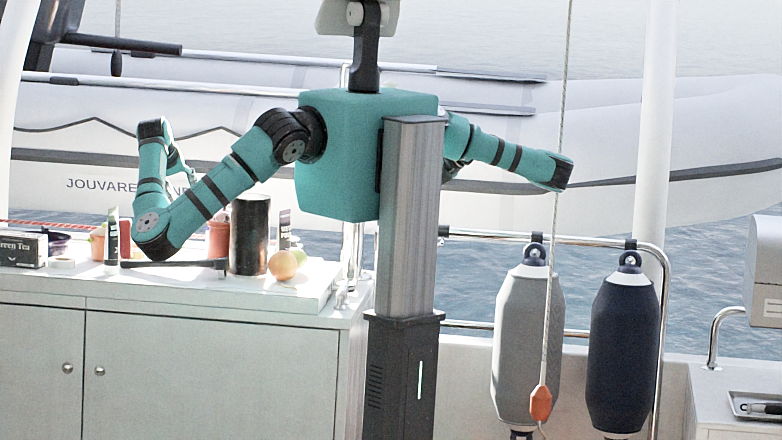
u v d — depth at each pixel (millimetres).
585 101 7225
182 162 4534
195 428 4924
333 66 7467
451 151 4592
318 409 4893
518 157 4641
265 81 7388
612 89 7218
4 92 5611
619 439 5291
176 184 6251
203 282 4926
